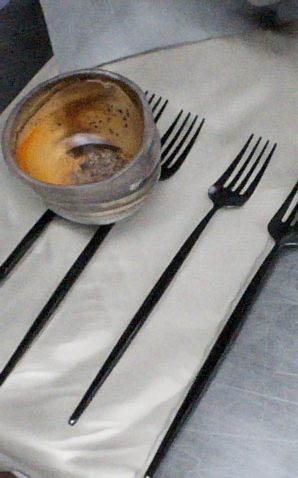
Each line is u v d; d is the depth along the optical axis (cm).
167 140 45.7
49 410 36.8
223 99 47.5
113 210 36.9
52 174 40.7
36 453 35.9
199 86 48.1
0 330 39.2
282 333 39.2
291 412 37.0
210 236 42.1
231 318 38.2
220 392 37.6
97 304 39.9
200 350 38.6
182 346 38.7
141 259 41.4
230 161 44.8
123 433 36.3
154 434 36.3
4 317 39.6
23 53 50.2
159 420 36.7
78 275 40.0
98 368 38.1
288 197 43.1
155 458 35.2
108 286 40.5
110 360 37.5
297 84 48.2
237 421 36.8
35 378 37.8
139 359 38.3
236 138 45.8
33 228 41.1
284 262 41.4
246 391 37.6
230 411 37.1
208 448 36.1
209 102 47.4
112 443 36.1
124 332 38.2
